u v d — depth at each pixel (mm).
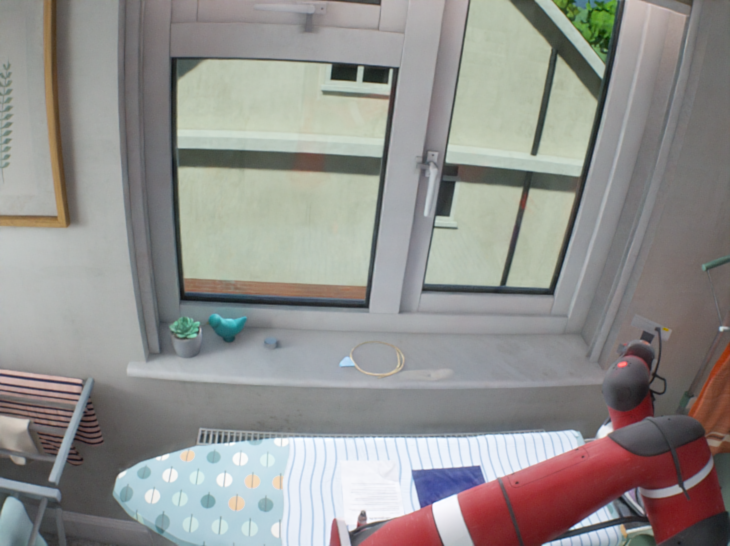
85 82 957
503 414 1545
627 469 549
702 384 1618
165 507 1013
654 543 1798
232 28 1107
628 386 931
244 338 1465
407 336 1561
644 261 1331
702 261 1350
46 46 882
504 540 552
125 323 1255
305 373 1376
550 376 1465
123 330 1264
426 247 1461
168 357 1352
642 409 934
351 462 1202
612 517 1104
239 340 1454
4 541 805
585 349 1590
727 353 1176
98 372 1324
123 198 1096
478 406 1514
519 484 583
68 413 1246
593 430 1645
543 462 609
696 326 1472
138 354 1306
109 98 983
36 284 1171
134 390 1365
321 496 1108
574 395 1544
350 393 1436
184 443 1482
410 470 1200
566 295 1594
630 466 550
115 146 1035
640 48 1222
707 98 1109
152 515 993
